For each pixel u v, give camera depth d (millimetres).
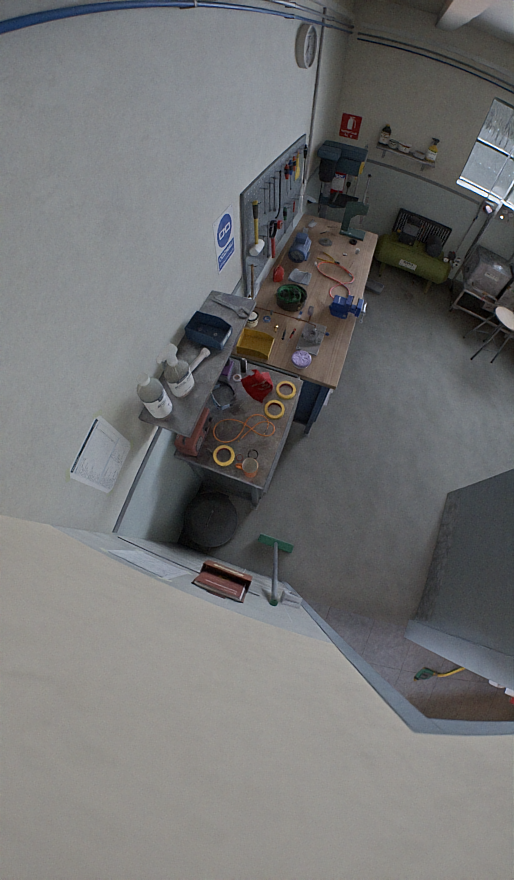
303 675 426
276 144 1161
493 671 1145
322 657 560
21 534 541
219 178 902
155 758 151
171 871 61
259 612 838
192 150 678
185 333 1236
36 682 170
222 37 387
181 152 643
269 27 463
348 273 2089
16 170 289
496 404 2823
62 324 598
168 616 499
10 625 225
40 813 65
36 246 429
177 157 643
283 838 101
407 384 2850
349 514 2497
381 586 2331
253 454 1636
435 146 1758
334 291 2039
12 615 244
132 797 106
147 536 1637
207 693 279
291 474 2586
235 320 1257
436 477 2590
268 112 903
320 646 649
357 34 948
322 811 131
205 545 1930
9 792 67
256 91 726
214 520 1949
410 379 2868
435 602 2055
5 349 473
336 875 71
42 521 751
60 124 294
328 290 2040
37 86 194
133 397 1042
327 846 96
